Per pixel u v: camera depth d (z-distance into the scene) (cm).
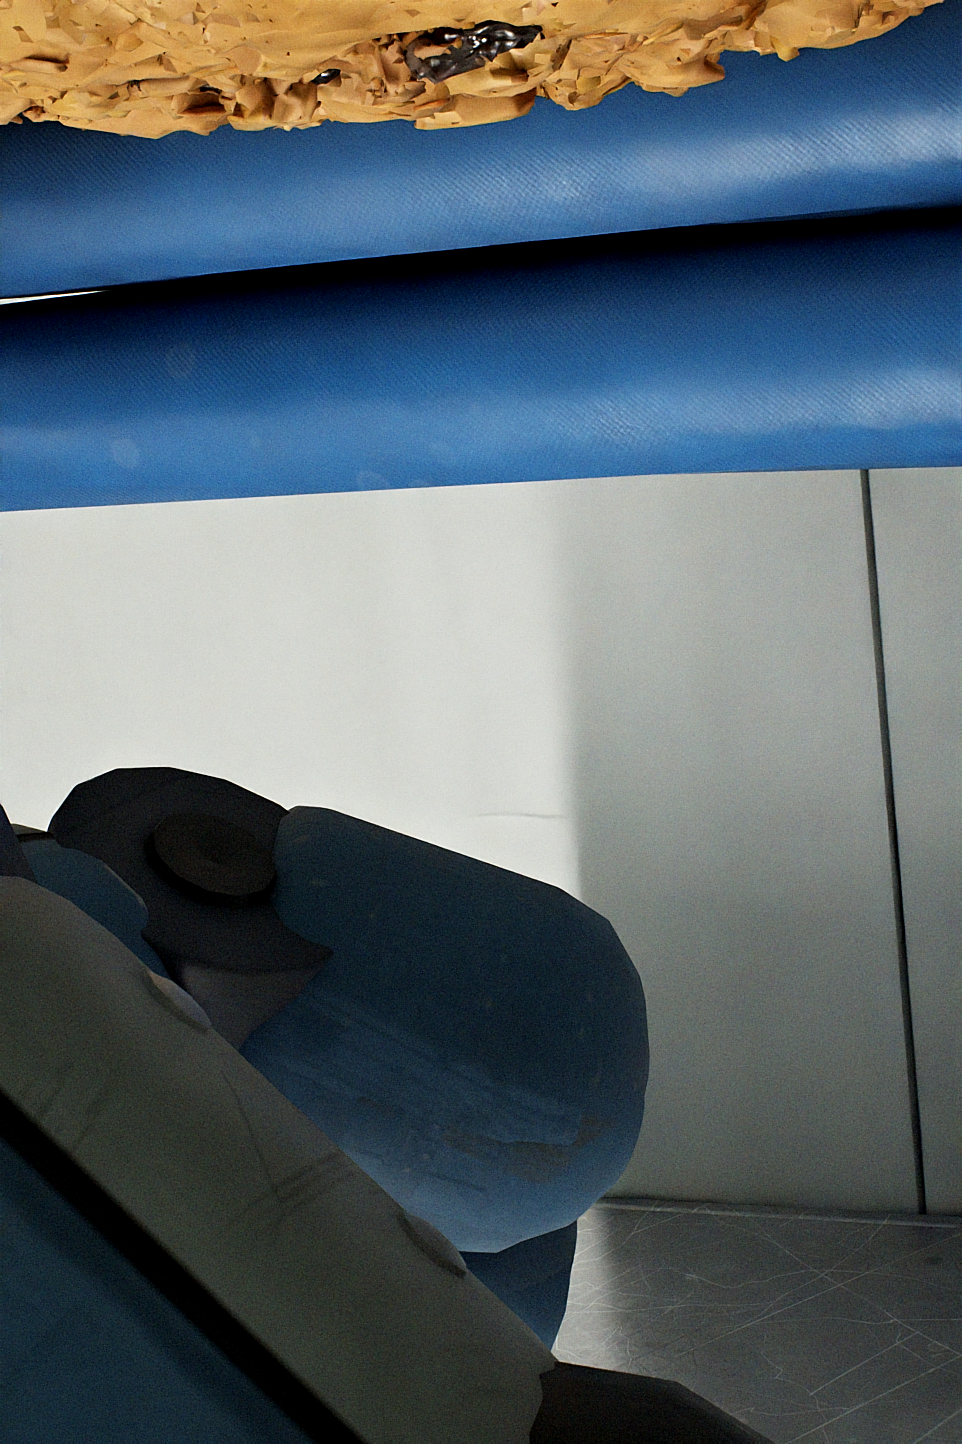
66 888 9.5
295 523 71.0
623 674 68.3
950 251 31.3
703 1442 6.2
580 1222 69.6
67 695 75.0
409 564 70.0
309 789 72.6
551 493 68.0
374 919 10.0
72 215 35.2
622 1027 10.3
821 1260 65.5
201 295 36.4
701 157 31.9
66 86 19.7
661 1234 68.2
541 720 69.4
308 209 34.0
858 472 64.8
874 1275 64.3
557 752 69.5
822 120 31.2
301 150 33.7
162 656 73.5
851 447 32.3
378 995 9.9
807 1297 63.4
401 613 70.4
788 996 68.4
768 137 31.5
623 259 33.5
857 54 31.0
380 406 34.3
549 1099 10.1
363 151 33.4
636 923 69.6
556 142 32.5
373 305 34.6
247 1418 5.8
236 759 73.3
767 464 33.0
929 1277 63.8
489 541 68.9
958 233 31.4
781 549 65.9
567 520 68.0
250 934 9.8
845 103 31.0
